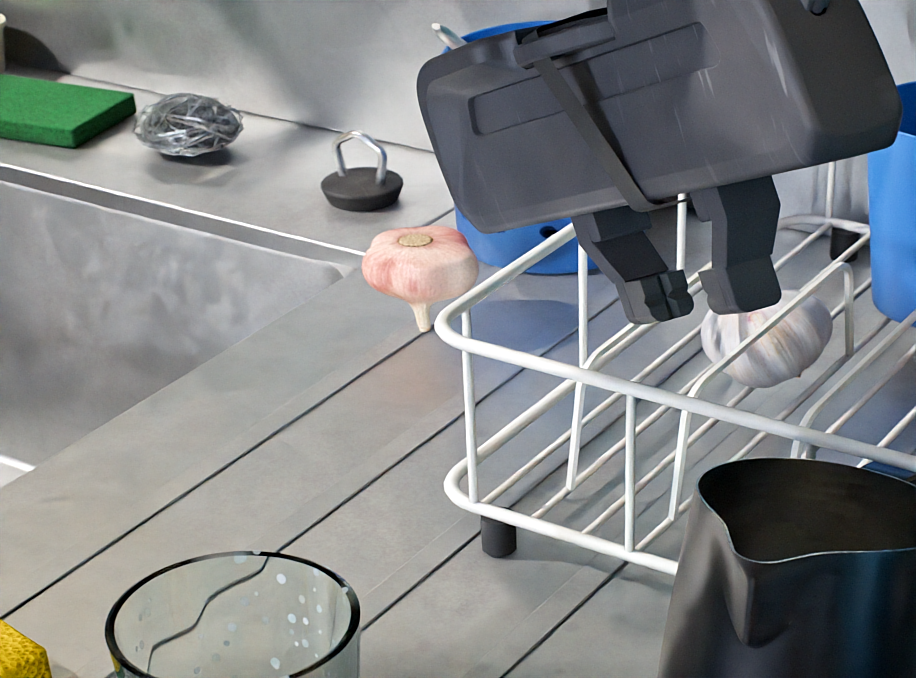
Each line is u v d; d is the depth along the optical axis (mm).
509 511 787
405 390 920
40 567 800
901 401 897
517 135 676
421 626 759
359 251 1053
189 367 1175
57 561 803
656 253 677
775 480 672
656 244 1049
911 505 658
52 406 1271
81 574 797
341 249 1057
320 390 919
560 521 820
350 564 797
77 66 1292
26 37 1303
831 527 682
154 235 1129
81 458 876
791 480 673
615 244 675
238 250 1098
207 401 917
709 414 700
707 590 622
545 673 731
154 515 833
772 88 557
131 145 1191
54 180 1154
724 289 621
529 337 962
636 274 669
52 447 1295
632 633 751
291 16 1169
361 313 989
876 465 679
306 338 968
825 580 598
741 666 620
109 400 1235
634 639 748
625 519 752
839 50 558
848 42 560
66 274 1191
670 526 814
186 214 1108
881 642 609
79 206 1151
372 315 987
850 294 868
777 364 840
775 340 836
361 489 846
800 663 611
